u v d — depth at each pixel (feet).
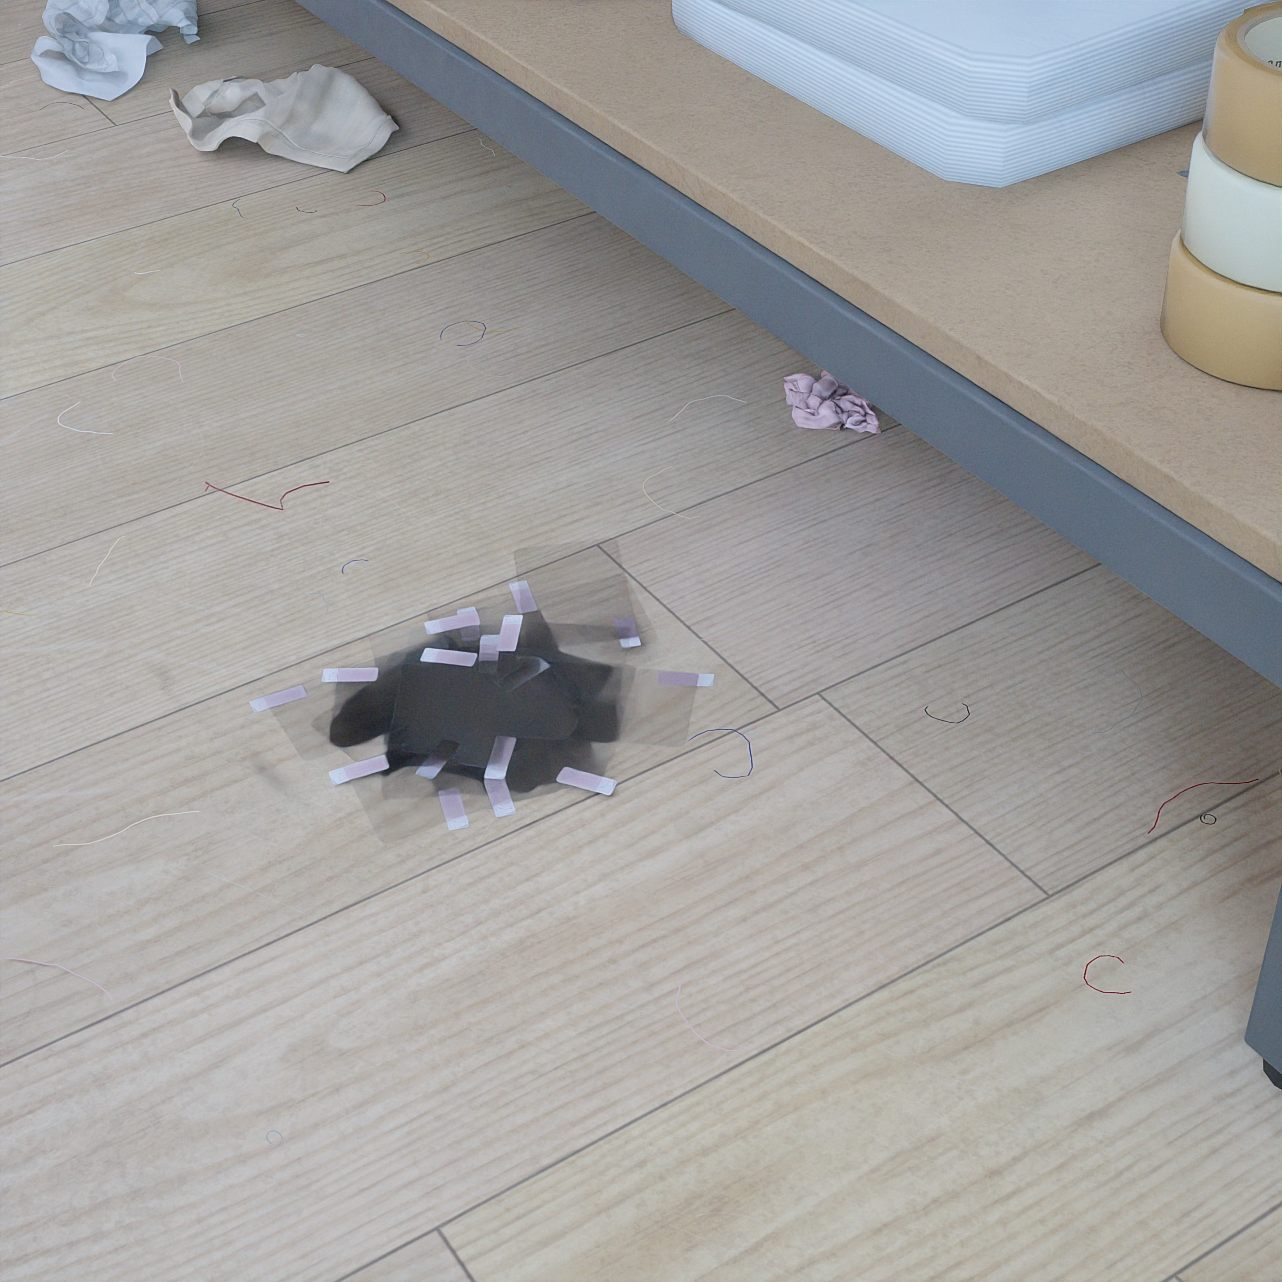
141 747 3.625
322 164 5.443
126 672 3.793
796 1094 2.979
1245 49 2.714
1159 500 2.754
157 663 3.812
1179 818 3.414
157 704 3.718
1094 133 3.427
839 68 3.548
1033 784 3.489
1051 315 3.054
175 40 6.198
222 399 4.549
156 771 3.573
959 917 3.249
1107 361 2.945
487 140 5.580
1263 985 2.890
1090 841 3.377
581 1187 2.860
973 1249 2.764
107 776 3.566
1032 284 3.130
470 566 4.028
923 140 3.409
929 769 3.526
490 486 4.249
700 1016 3.101
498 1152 2.911
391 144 5.576
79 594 3.988
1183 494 2.709
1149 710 3.634
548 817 3.456
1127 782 3.487
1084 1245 2.765
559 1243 2.789
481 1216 2.827
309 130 5.564
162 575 4.031
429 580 3.995
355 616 3.910
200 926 3.276
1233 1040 3.038
